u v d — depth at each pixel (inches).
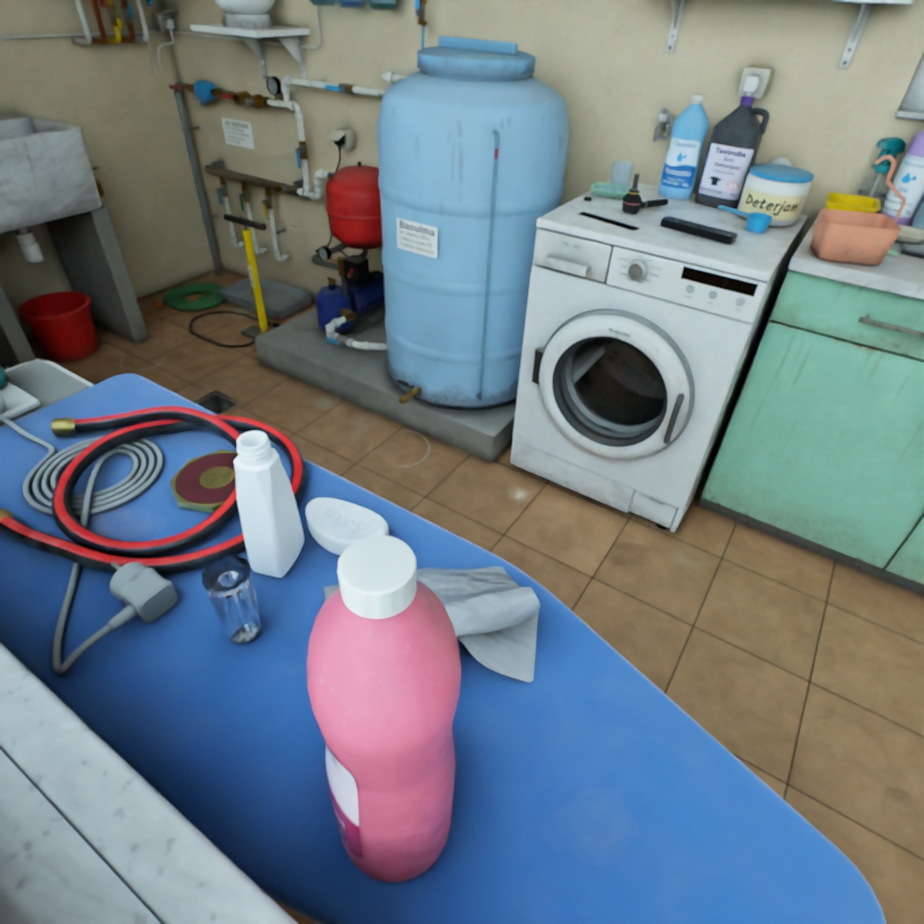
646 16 67.16
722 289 55.11
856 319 55.24
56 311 103.44
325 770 17.41
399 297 78.03
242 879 11.16
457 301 74.05
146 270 120.50
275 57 97.52
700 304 56.94
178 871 11.22
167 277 124.92
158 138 112.77
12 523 23.51
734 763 17.91
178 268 126.26
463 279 72.22
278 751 17.79
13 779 12.38
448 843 16.03
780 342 60.02
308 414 91.63
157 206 117.48
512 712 18.99
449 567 23.57
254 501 20.66
